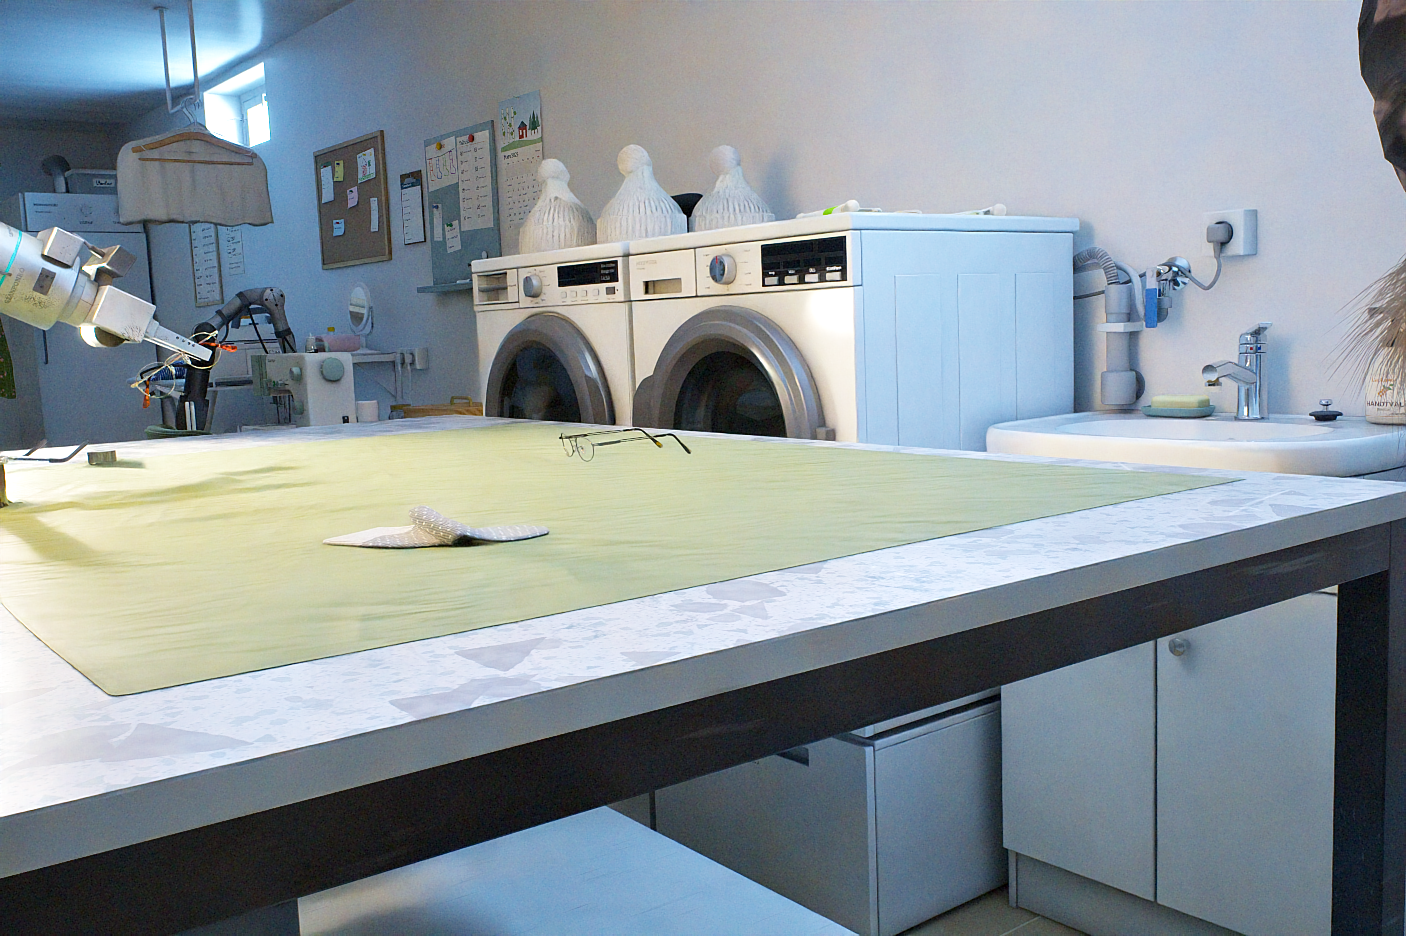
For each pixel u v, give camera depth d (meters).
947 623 0.761
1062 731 2.135
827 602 0.759
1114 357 2.303
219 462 1.793
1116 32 2.297
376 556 0.977
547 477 1.447
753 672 0.674
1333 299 2.047
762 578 0.837
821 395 2.083
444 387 4.468
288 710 0.584
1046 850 2.188
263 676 0.645
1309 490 1.118
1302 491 1.114
